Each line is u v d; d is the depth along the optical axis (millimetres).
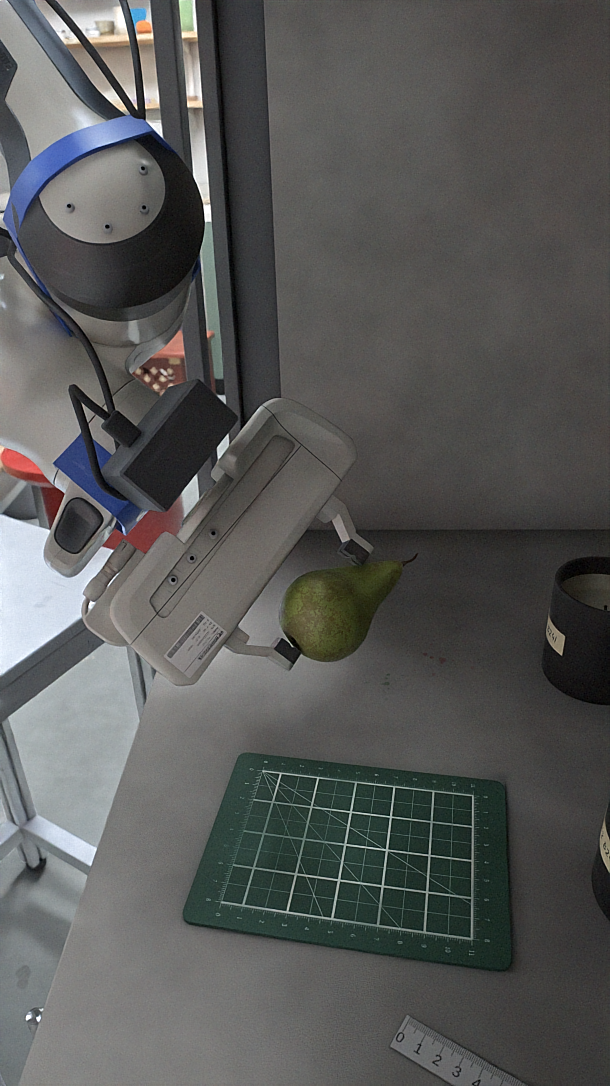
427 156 644
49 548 456
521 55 604
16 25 409
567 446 762
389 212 667
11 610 867
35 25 411
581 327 706
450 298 700
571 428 753
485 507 799
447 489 791
